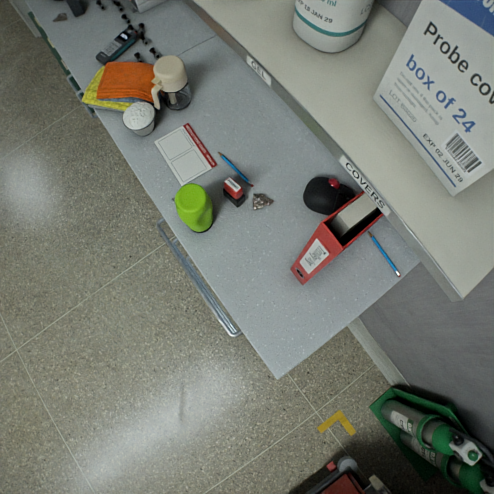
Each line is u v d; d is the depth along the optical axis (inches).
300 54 15.97
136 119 28.49
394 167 14.29
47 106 74.16
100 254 64.42
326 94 15.29
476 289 25.13
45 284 62.71
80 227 65.90
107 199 67.52
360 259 28.10
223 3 17.03
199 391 57.90
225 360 59.40
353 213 16.39
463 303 27.82
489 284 23.38
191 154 30.53
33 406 56.44
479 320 26.94
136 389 57.80
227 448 55.24
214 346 60.05
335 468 49.58
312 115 14.95
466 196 13.97
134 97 30.42
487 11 8.42
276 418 56.70
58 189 68.18
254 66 16.26
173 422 56.36
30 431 55.20
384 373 58.61
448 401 42.99
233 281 27.58
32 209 66.97
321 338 26.39
